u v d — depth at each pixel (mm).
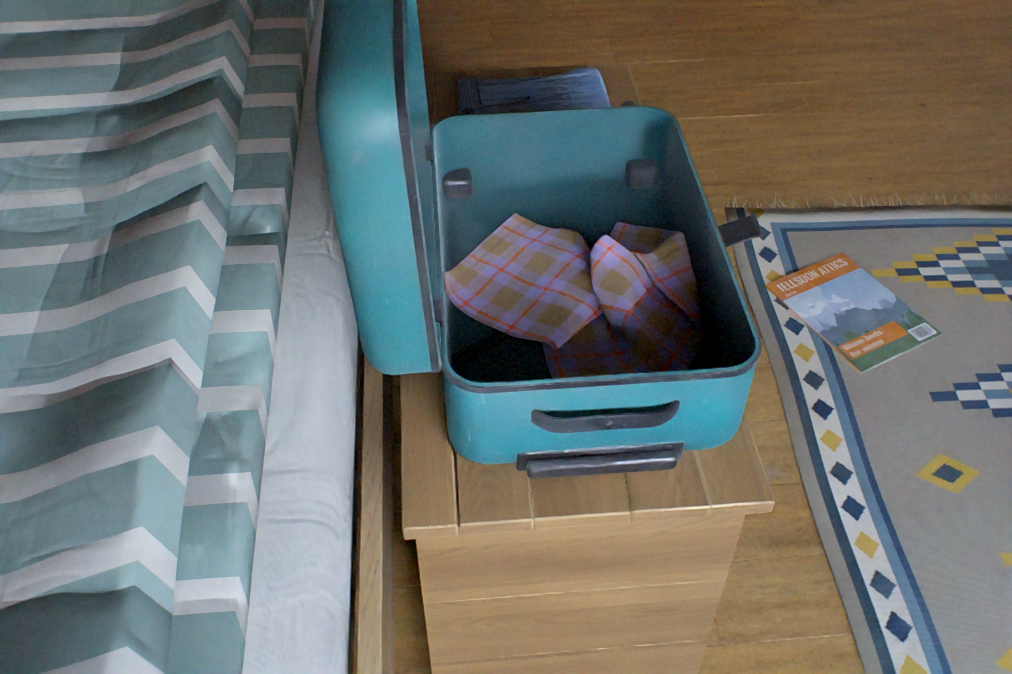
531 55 2670
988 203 2207
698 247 1254
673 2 2885
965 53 2675
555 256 1296
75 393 1019
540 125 1376
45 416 1011
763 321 1931
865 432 1734
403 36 819
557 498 1085
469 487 1096
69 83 1478
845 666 1433
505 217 1388
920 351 1872
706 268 1222
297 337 1196
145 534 858
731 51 2684
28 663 798
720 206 2200
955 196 2215
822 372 1835
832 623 1481
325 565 993
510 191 1431
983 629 1467
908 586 1519
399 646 1456
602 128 1388
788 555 1565
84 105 1435
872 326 1914
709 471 1111
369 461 1216
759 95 2526
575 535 1116
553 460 1082
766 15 2828
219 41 1482
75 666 780
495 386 1003
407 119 775
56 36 1579
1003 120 2443
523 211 1398
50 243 1214
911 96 2522
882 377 1826
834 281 2007
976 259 2062
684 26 2783
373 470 1206
